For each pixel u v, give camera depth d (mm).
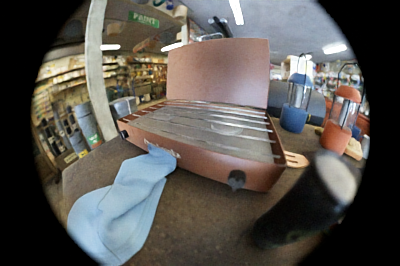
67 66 1249
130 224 82
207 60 363
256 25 1922
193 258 58
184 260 55
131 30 1863
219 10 1512
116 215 78
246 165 127
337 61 1268
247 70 311
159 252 60
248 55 293
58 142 531
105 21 965
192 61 391
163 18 1723
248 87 326
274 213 57
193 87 419
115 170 179
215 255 61
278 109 653
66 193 74
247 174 132
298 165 161
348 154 109
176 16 1203
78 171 142
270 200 119
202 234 89
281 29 1666
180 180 175
